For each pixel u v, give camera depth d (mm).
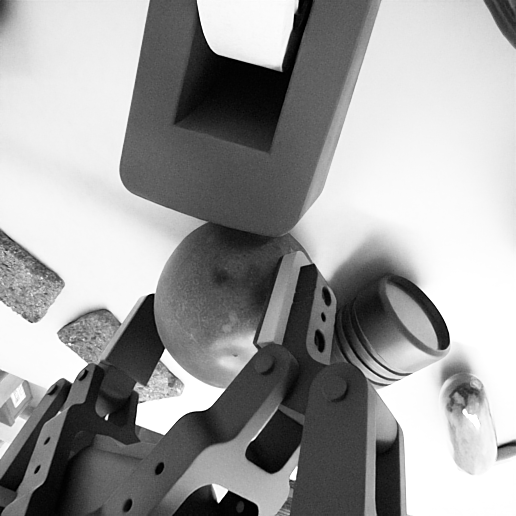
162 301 114
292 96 75
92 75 132
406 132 120
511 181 122
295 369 71
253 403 67
